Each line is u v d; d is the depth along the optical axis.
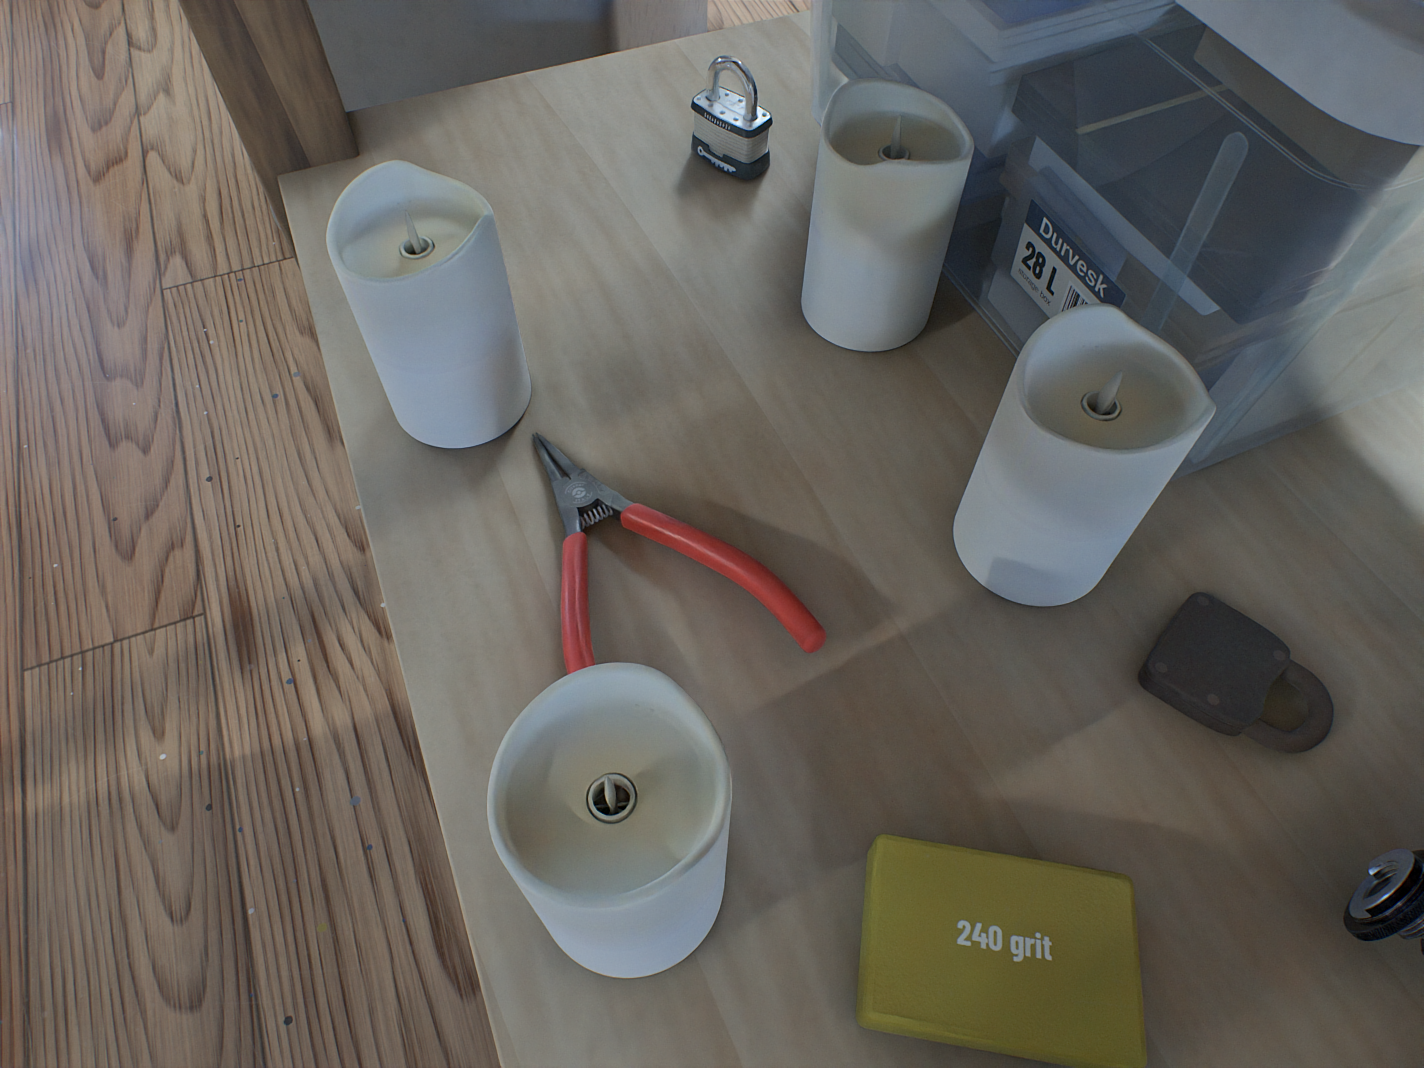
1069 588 0.445
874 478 0.502
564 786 0.305
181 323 0.909
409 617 0.457
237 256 0.960
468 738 0.424
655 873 0.290
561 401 0.531
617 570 0.471
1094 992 0.345
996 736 0.425
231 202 1.006
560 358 0.548
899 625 0.455
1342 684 0.438
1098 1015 0.341
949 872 0.368
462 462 0.508
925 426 0.521
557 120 0.672
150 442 0.831
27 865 0.635
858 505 0.493
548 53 0.830
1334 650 0.448
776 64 0.710
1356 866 0.394
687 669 0.442
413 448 0.513
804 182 0.635
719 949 0.376
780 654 0.446
